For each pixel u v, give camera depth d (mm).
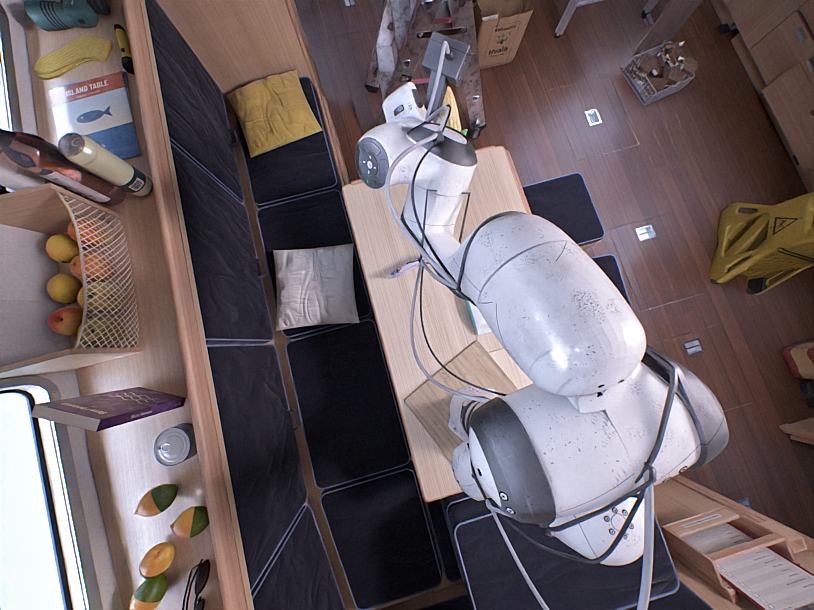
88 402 542
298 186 1307
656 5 1981
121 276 671
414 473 1142
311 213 1285
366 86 1812
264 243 1272
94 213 700
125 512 646
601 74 1901
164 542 621
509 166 999
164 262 728
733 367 1634
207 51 1192
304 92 1374
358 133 1830
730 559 937
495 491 230
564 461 212
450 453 854
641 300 1686
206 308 796
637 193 1782
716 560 892
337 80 1884
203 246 855
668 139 1836
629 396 221
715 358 1641
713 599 882
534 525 819
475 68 1382
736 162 1816
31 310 653
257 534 748
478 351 897
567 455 213
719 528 1044
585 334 191
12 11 809
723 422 219
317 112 1366
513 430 229
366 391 1176
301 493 1040
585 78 1896
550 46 1929
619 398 221
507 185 989
